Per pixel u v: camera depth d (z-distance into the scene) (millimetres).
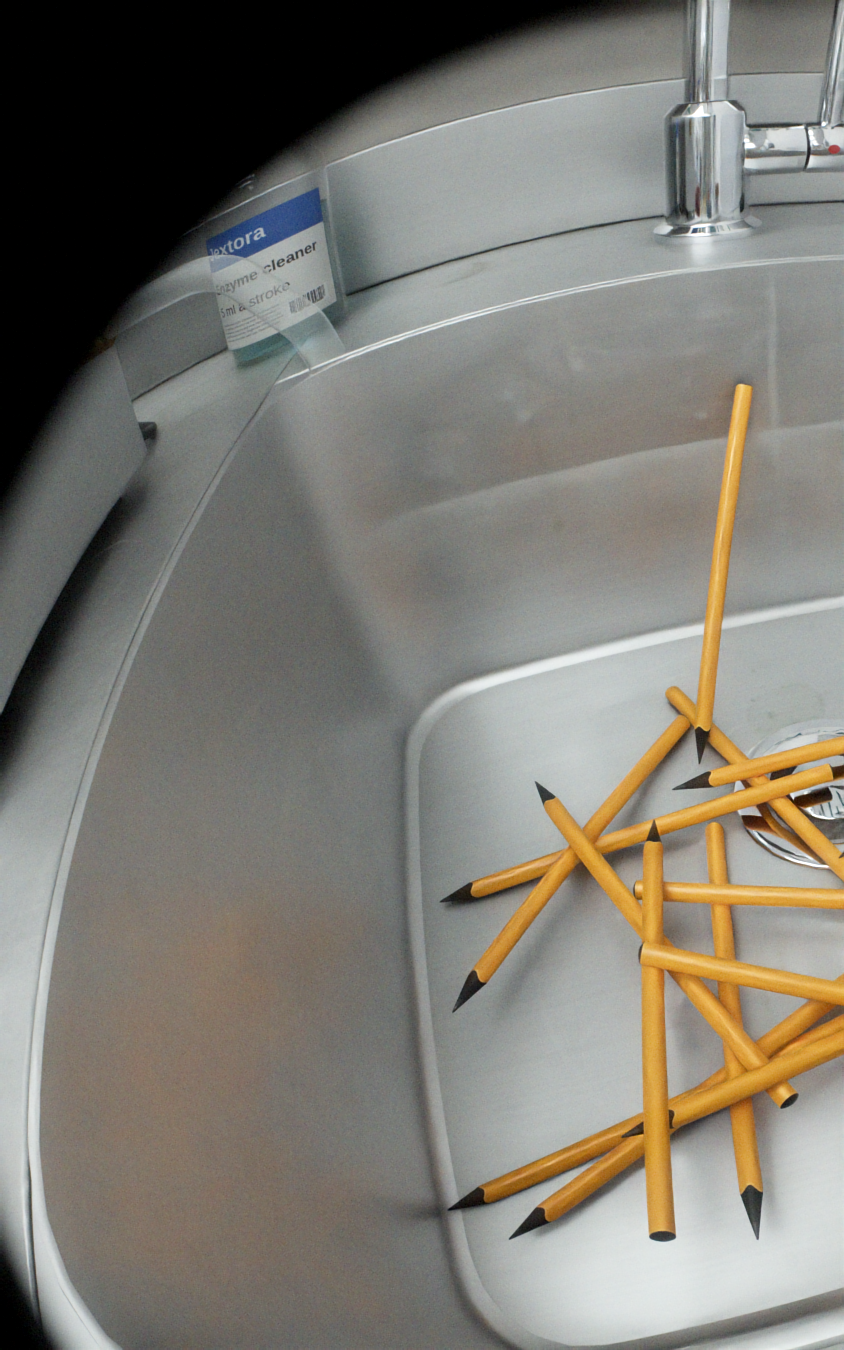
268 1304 129
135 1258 94
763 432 351
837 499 393
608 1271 258
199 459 204
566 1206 257
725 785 372
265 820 213
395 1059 269
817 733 389
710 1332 247
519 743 383
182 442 218
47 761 124
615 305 277
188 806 167
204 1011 155
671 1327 249
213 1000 160
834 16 216
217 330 286
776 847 353
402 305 281
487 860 346
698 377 318
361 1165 214
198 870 167
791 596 434
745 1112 268
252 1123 161
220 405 236
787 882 346
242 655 210
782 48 277
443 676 390
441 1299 225
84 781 121
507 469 321
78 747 126
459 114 254
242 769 202
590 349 290
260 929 195
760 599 429
